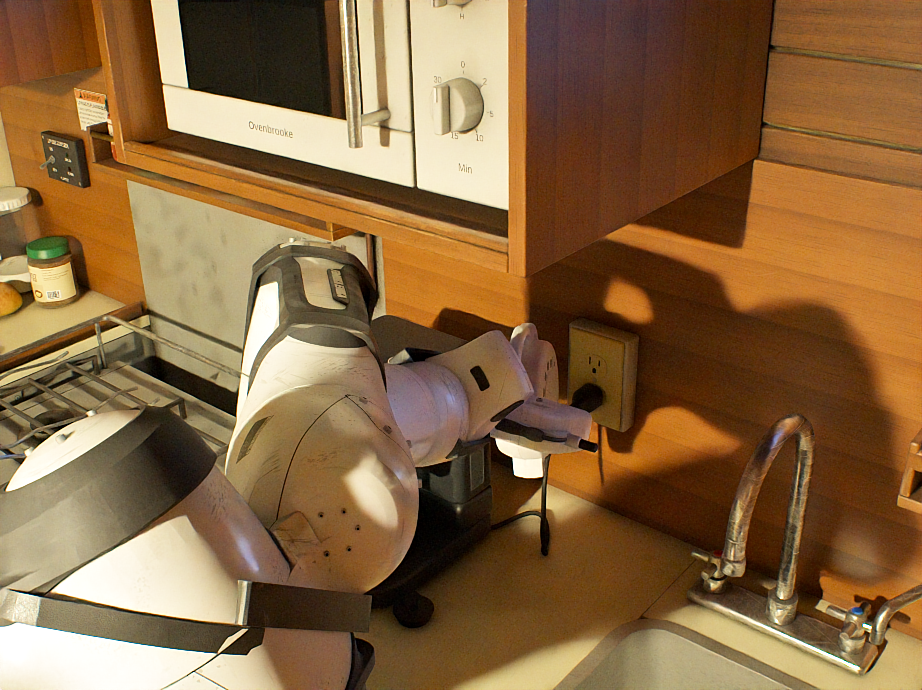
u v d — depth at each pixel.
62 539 0.423
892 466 1.061
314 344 0.659
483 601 1.192
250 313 0.839
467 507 1.238
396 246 1.426
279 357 0.655
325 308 0.687
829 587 1.165
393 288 1.461
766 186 1.043
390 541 0.526
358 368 0.656
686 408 1.207
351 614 0.515
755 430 1.155
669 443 1.241
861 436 1.073
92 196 1.909
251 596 0.447
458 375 0.870
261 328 0.830
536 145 0.742
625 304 1.210
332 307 0.700
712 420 1.189
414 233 0.835
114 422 0.456
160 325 1.914
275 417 0.564
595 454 1.325
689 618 1.157
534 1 0.695
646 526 1.312
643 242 1.163
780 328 1.090
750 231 1.072
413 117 0.857
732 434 1.178
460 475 1.211
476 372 0.865
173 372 1.944
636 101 0.833
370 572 0.527
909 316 0.994
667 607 1.174
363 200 0.900
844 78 0.965
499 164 0.810
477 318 1.375
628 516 1.326
